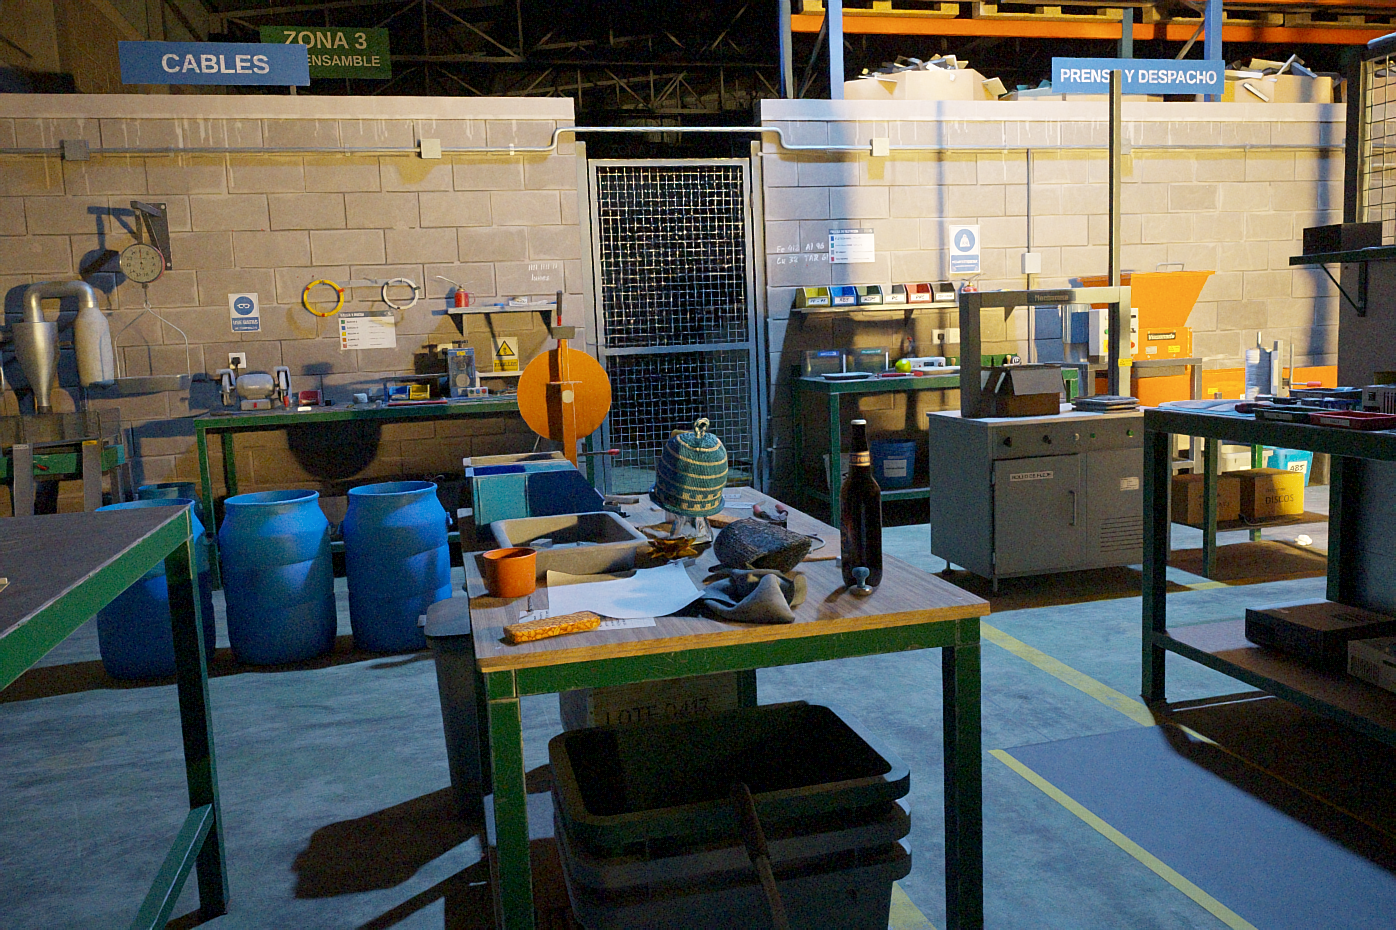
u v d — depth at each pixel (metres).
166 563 2.214
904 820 1.556
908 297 6.643
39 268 5.707
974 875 1.507
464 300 6.101
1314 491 6.859
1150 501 3.272
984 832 2.536
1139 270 7.249
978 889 1.511
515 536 1.956
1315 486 7.040
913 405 6.969
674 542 1.795
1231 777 2.750
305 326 6.050
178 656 2.239
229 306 5.944
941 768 2.904
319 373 6.096
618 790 1.782
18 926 2.300
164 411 5.929
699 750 1.813
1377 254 3.015
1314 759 2.862
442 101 6.088
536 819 2.314
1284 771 2.797
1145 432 3.272
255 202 5.921
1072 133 7.025
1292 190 7.463
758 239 6.639
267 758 3.173
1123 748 2.961
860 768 1.701
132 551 1.823
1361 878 2.247
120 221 5.774
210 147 5.840
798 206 6.645
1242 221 7.398
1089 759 2.897
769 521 2.114
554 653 1.322
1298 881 2.244
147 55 5.779
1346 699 2.673
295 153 5.941
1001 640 4.015
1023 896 2.251
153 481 5.952
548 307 6.156
